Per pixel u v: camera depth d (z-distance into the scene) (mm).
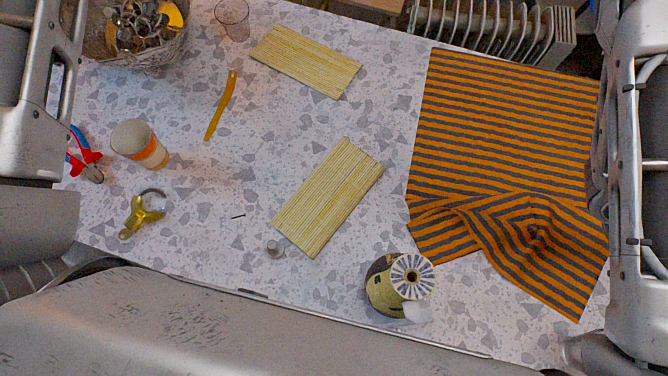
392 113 849
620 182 243
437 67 888
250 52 905
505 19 1124
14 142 251
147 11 865
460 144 820
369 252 743
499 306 708
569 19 1100
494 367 206
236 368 180
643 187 246
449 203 760
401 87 872
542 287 718
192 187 789
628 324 224
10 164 248
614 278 259
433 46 911
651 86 249
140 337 186
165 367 178
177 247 746
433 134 828
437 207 760
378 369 192
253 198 781
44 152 275
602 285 721
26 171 258
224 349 188
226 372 179
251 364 183
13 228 248
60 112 313
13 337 182
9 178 255
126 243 749
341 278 726
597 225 744
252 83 876
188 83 876
